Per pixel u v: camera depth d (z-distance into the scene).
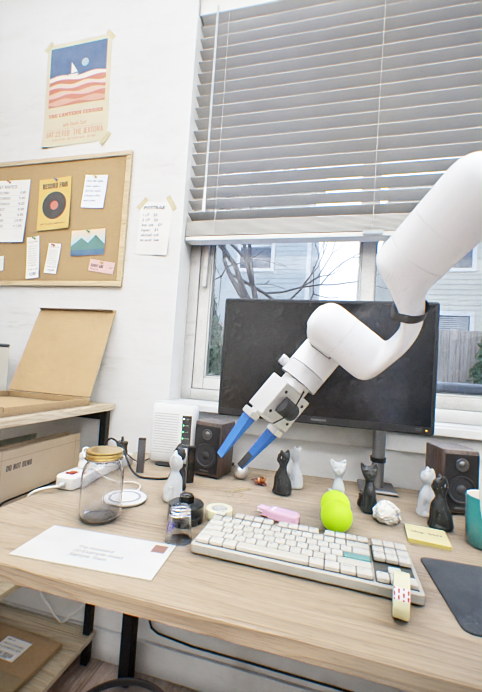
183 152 1.296
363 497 0.841
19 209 1.451
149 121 1.338
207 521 0.734
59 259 1.393
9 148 1.498
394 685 0.401
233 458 1.189
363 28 1.198
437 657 0.417
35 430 1.391
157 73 1.340
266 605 0.485
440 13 1.136
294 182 1.211
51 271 1.394
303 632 0.440
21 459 0.983
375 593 0.520
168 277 1.284
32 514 0.711
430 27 1.138
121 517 0.724
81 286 1.365
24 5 1.517
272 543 0.603
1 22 1.544
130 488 0.892
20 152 1.483
